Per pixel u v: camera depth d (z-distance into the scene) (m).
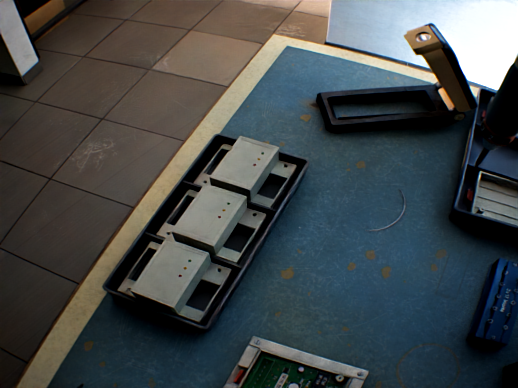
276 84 0.691
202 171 0.583
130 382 0.462
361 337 0.488
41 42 2.156
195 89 1.918
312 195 0.586
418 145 0.627
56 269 1.490
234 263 0.510
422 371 0.463
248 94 0.683
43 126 1.831
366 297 0.513
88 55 2.070
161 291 0.471
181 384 0.462
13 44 1.765
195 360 0.477
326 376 0.438
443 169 0.605
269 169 0.571
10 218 1.597
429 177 0.599
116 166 1.711
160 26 2.173
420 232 0.556
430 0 1.578
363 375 0.449
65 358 0.475
